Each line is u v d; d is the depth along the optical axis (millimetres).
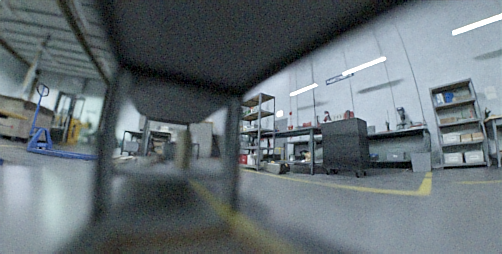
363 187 1432
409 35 3241
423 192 955
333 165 2493
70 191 641
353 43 4756
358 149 2185
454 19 2229
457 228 357
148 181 1342
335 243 473
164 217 634
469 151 1991
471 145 1973
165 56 588
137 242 367
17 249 150
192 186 1373
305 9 367
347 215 735
